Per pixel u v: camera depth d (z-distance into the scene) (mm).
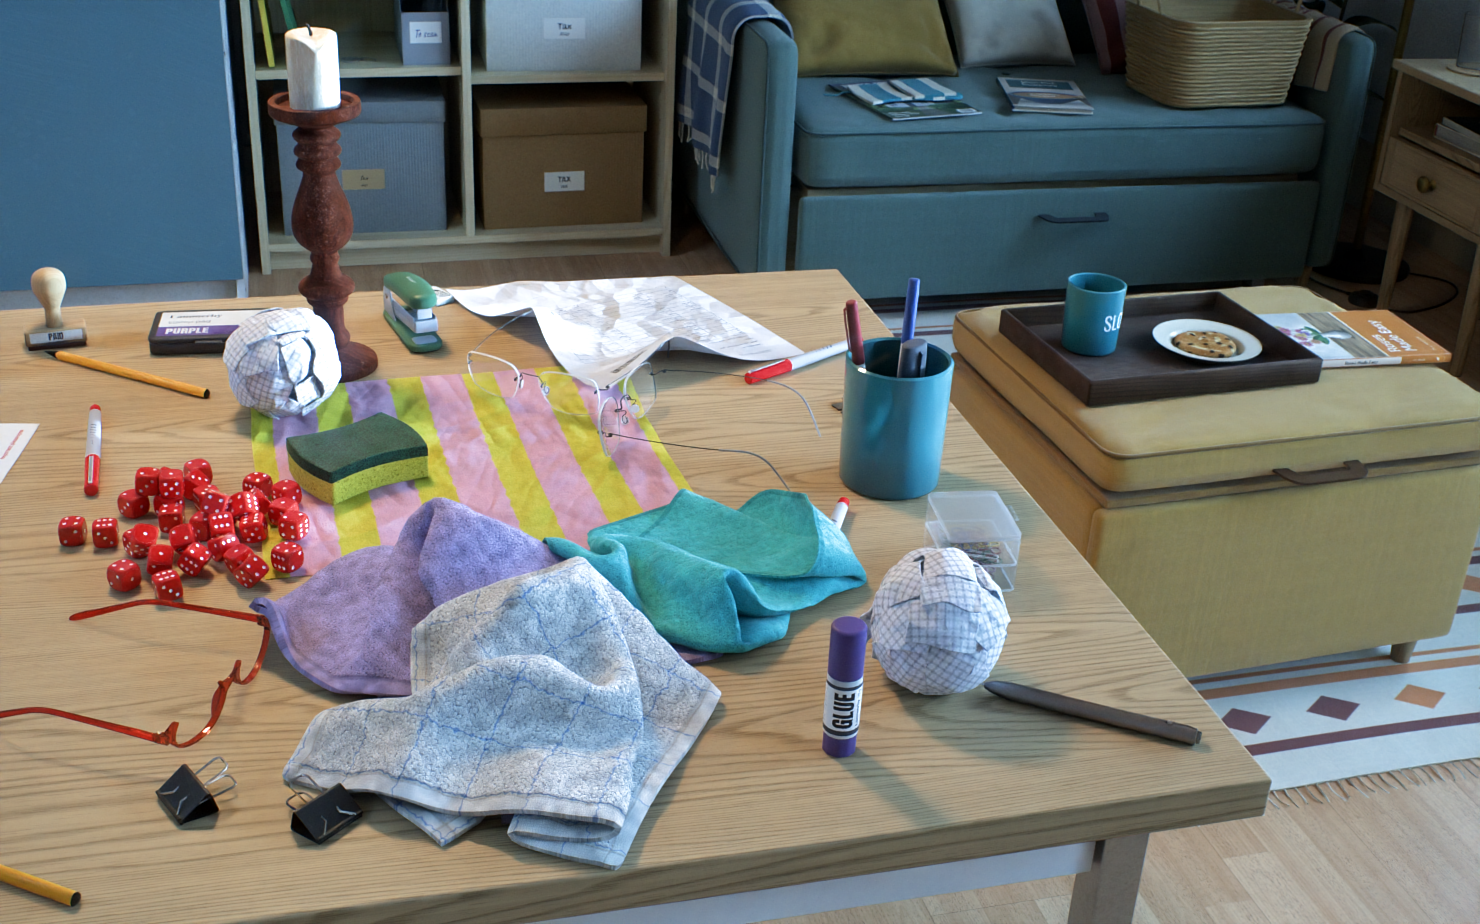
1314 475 2147
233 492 1210
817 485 1268
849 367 1227
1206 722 1017
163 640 1036
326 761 924
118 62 3130
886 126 3343
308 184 1331
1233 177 3654
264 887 843
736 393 1410
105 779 912
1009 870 1017
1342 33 3578
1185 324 2380
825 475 1284
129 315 1492
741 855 887
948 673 994
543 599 966
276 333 1284
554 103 3688
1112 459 2081
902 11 3659
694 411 1374
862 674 947
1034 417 2248
